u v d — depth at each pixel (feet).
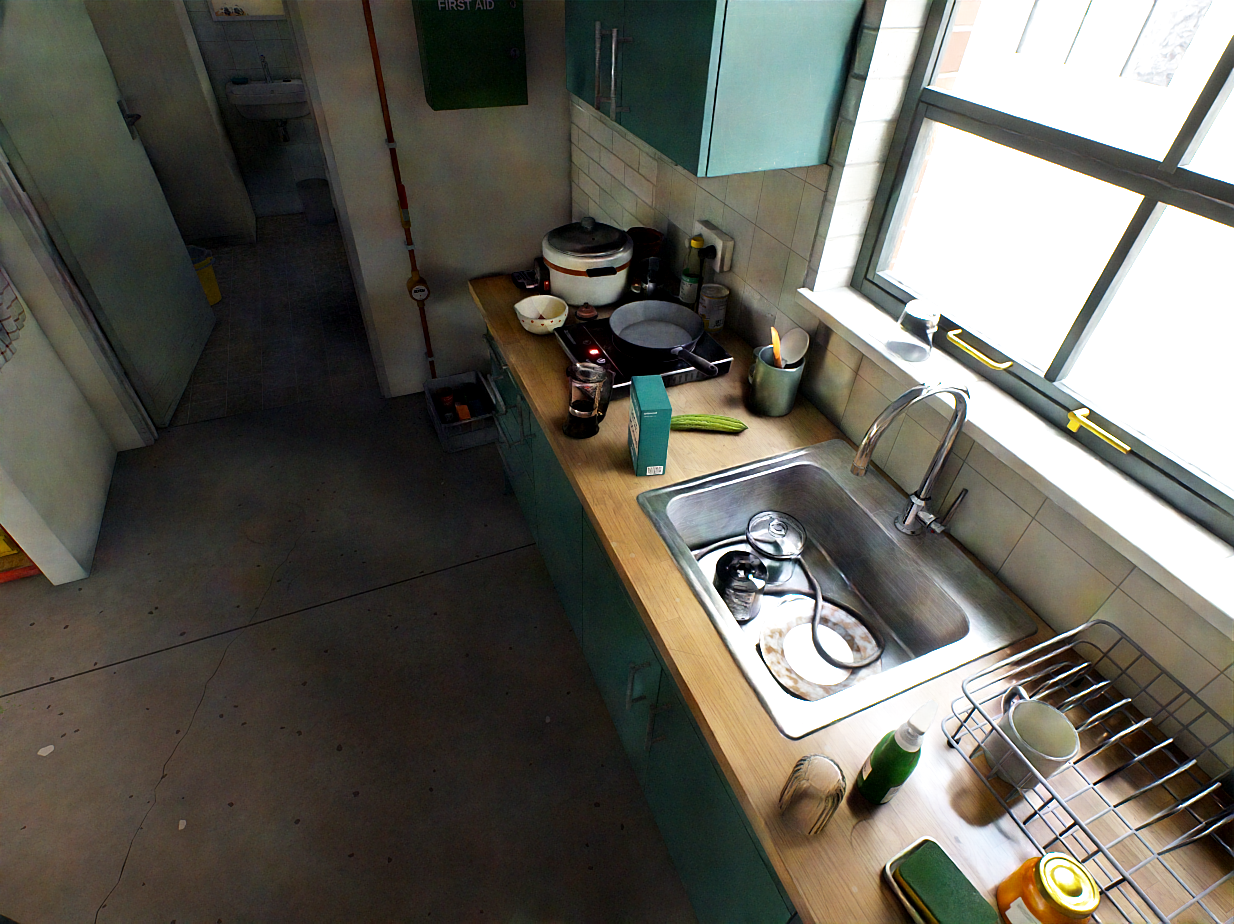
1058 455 3.429
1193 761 2.684
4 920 3.996
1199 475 3.042
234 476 8.487
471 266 9.112
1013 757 2.726
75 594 7.025
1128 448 3.210
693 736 3.715
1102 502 3.167
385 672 6.456
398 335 9.323
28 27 7.168
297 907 4.958
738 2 3.456
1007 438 3.527
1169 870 2.605
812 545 4.684
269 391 9.886
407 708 6.182
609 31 4.535
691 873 4.435
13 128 6.712
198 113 12.047
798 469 4.541
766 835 2.728
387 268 8.669
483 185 8.491
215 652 6.558
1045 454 3.432
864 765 2.802
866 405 4.481
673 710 3.949
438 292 9.158
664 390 4.153
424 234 8.584
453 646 6.702
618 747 5.969
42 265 7.162
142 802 5.479
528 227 9.087
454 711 6.175
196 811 5.441
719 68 3.636
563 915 4.977
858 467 3.383
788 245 4.857
